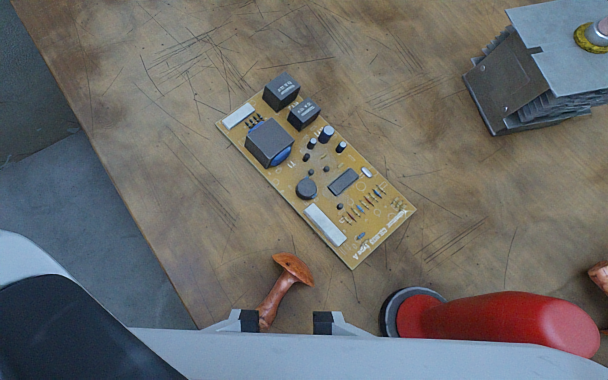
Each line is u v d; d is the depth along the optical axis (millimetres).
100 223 1178
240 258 291
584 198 315
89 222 1178
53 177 1225
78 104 333
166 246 293
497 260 296
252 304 280
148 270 1134
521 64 288
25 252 52
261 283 286
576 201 314
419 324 250
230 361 132
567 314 162
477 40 368
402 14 377
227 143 324
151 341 150
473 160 324
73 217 1182
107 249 1152
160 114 332
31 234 1161
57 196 1204
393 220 299
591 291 290
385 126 333
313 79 348
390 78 351
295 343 142
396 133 331
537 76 278
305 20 371
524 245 300
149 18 367
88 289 1111
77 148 1262
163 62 350
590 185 319
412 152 326
